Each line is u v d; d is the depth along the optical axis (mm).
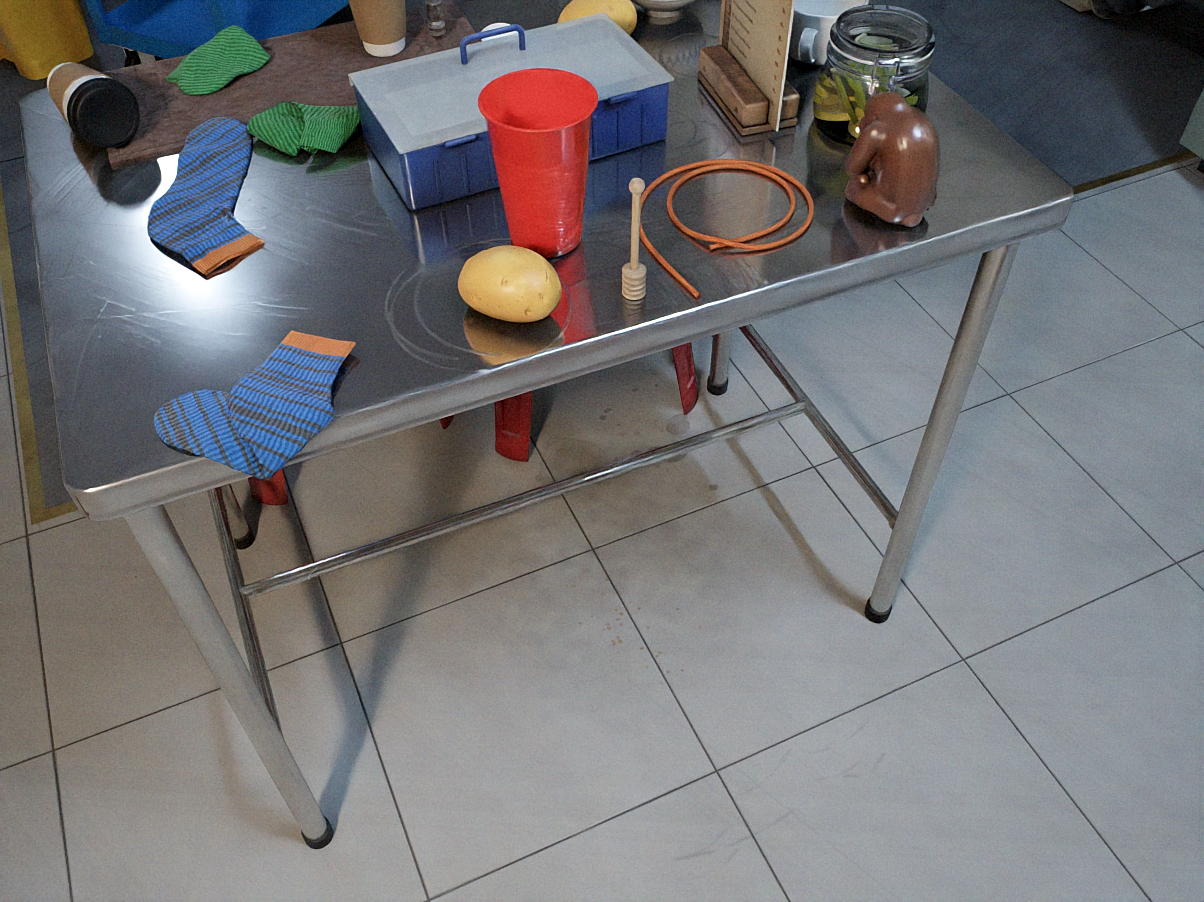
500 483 1726
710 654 1514
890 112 893
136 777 1396
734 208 961
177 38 2440
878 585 1489
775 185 984
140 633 1543
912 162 888
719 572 1607
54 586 1598
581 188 874
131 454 769
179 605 916
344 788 1385
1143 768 1394
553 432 1799
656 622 1549
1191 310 1995
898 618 1551
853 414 1823
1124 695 1465
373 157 1019
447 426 1807
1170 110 2457
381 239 935
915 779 1387
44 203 975
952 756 1408
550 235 891
